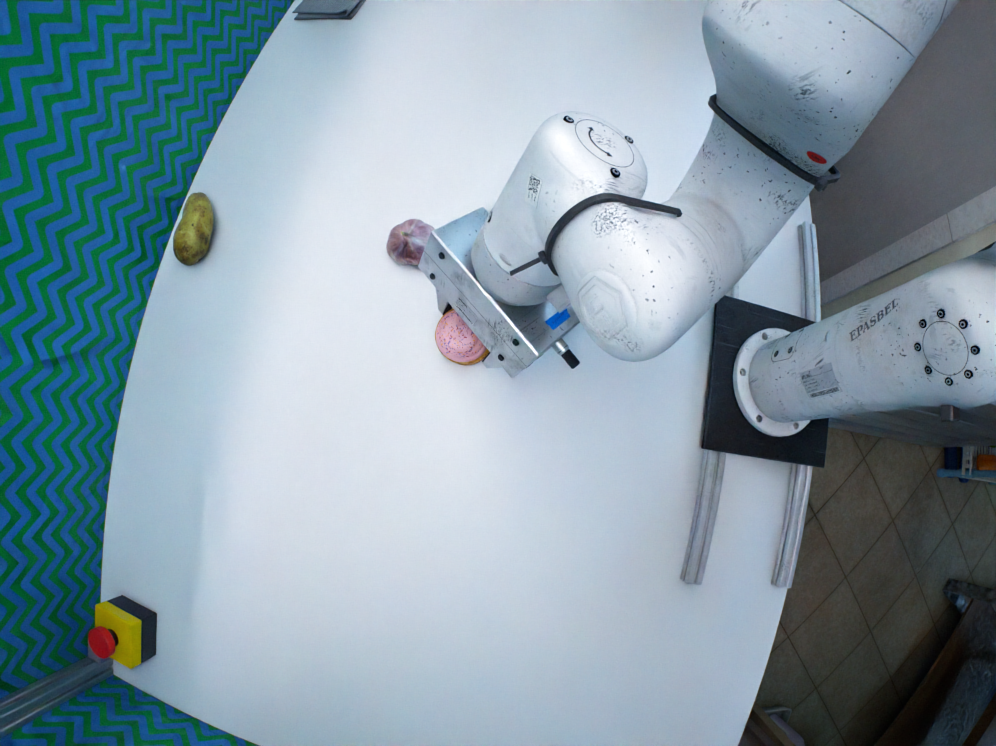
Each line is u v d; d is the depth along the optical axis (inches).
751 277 19.52
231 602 17.36
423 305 19.41
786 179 7.96
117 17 11.75
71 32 10.10
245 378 19.00
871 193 29.99
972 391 6.73
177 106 17.58
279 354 19.15
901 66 3.64
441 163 20.56
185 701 16.38
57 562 14.43
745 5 4.20
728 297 18.28
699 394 18.67
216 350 19.23
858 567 44.90
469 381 18.87
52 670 13.20
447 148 20.70
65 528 15.09
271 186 20.57
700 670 16.63
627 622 17.15
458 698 16.67
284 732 16.26
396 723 16.45
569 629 17.16
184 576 17.52
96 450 17.22
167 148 18.01
